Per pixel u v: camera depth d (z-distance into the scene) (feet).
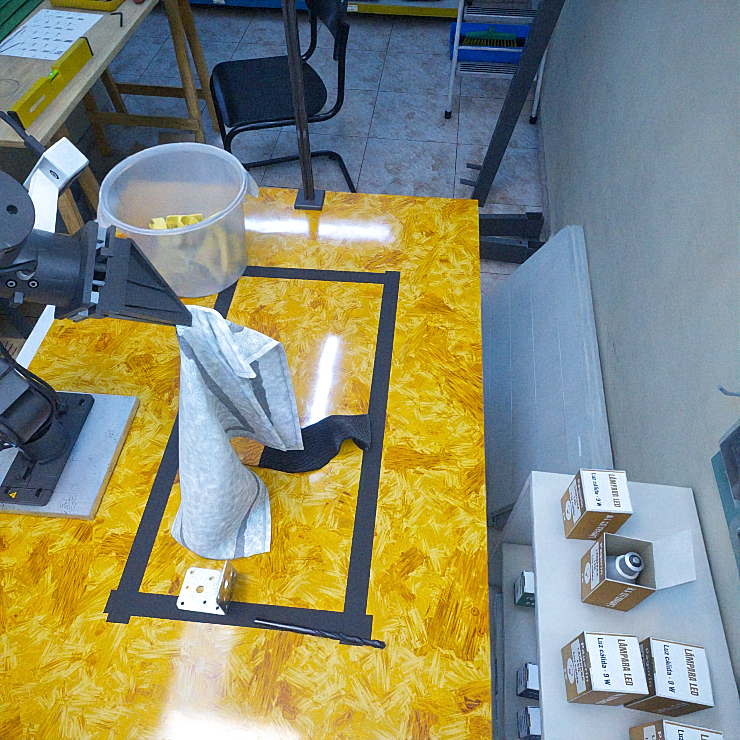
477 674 2.392
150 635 2.482
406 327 3.502
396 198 4.233
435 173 8.686
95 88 9.068
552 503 3.148
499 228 7.597
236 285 3.710
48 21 5.979
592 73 6.285
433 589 2.592
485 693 2.352
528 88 6.799
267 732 2.273
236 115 6.719
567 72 7.561
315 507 2.821
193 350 1.985
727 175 3.182
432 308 3.593
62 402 3.074
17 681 2.381
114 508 2.820
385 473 2.928
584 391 4.780
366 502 2.836
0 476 2.858
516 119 7.117
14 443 2.605
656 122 4.295
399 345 3.419
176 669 2.404
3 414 2.510
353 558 2.674
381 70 10.502
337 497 2.852
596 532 2.934
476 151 9.017
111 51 5.616
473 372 3.302
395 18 11.733
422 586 2.600
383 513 2.803
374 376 3.285
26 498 2.754
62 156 1.543
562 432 4.815
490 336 6.510
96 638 2.475
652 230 4.161
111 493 2.866
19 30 5.859
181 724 2.290
